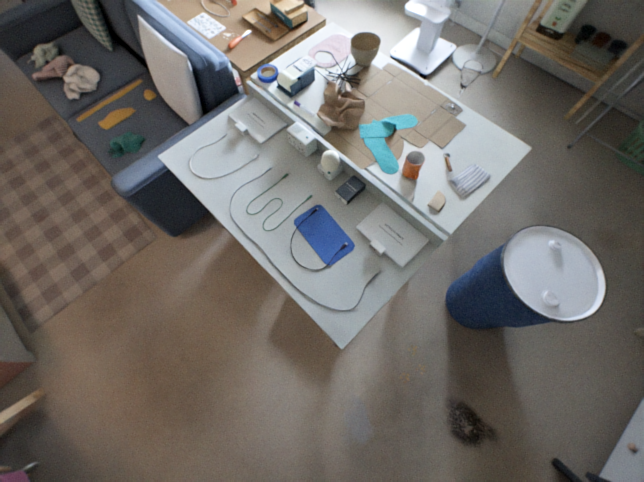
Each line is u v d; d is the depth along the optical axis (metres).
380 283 1.135
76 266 1.969
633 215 2.039
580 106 2.234
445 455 1.544
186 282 1.917
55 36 2.170
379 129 1.407
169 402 1.659
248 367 1.720
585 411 1.607
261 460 1.550
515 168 2.200
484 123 1.419
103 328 1.817
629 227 2.006
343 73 1.497
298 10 1.669
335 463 1.539
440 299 1.847
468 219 2.050
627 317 1.787
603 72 2.096
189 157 1.374
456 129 1.404
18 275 1.953
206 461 1.553
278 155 1.370
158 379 1.704
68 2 2.102
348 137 1.398
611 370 1.680
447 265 1.929
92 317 1.844
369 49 1.580
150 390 1.684
